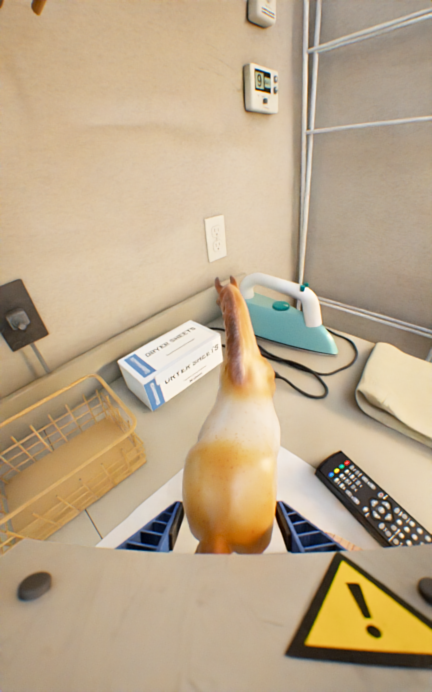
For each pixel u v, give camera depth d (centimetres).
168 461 38.9
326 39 59.0
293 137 74.0
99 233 45.7
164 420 45.7
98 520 32.1
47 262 41.2
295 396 47.1
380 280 82.8
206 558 5.4
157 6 36.2
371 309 90.0
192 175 54.8
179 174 52.5
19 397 41.5
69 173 38.3
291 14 55.2
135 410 48.2
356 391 42.0
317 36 57.2
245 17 47.5
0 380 42.0
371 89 58.7
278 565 5.1
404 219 69.0
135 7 34.3
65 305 46.2
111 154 41.5
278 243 89.2
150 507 33.0
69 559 5.2
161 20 37.5
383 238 75.8
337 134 69.7
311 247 95.3
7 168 32.4
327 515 29.9
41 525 28.6
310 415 43.2
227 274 76.0
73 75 33.0
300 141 77.2
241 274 74.7
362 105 61.8
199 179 56.5
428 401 41.1
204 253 66.5
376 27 47.5
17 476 37.6
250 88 53.7
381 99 58.4
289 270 101.6
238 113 56.5
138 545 9.3
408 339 84.9
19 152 32.6
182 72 43.8
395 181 65.9
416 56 49.8
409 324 80.4
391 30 48.1
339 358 54.2
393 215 70.6
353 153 69.5
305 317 53.9
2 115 29.6
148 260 55.6
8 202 34.0
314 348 55.4
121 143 41.9
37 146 33.8
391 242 74.6
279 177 76.4
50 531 30.7
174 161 50.5
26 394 42.3
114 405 49.7
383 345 53.0
